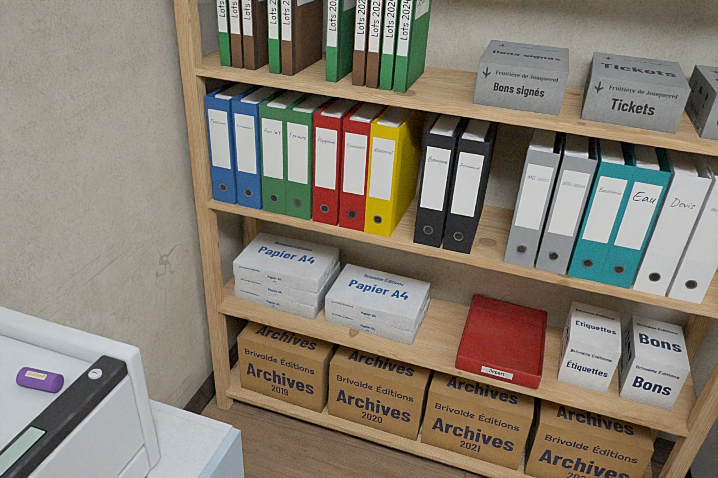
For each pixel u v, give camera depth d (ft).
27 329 2.876
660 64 4.575
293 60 4.865
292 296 6.217
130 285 5.271
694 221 4.337
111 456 2.757
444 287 6.667
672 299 4.676
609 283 4.802
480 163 4.655
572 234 4.696
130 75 4.683
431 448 6.505
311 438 6.942
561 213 4.639
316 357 6.485
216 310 6.401
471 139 4.742
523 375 5.498
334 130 4.928
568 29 4.963
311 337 6.769
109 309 5.055
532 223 4.760
